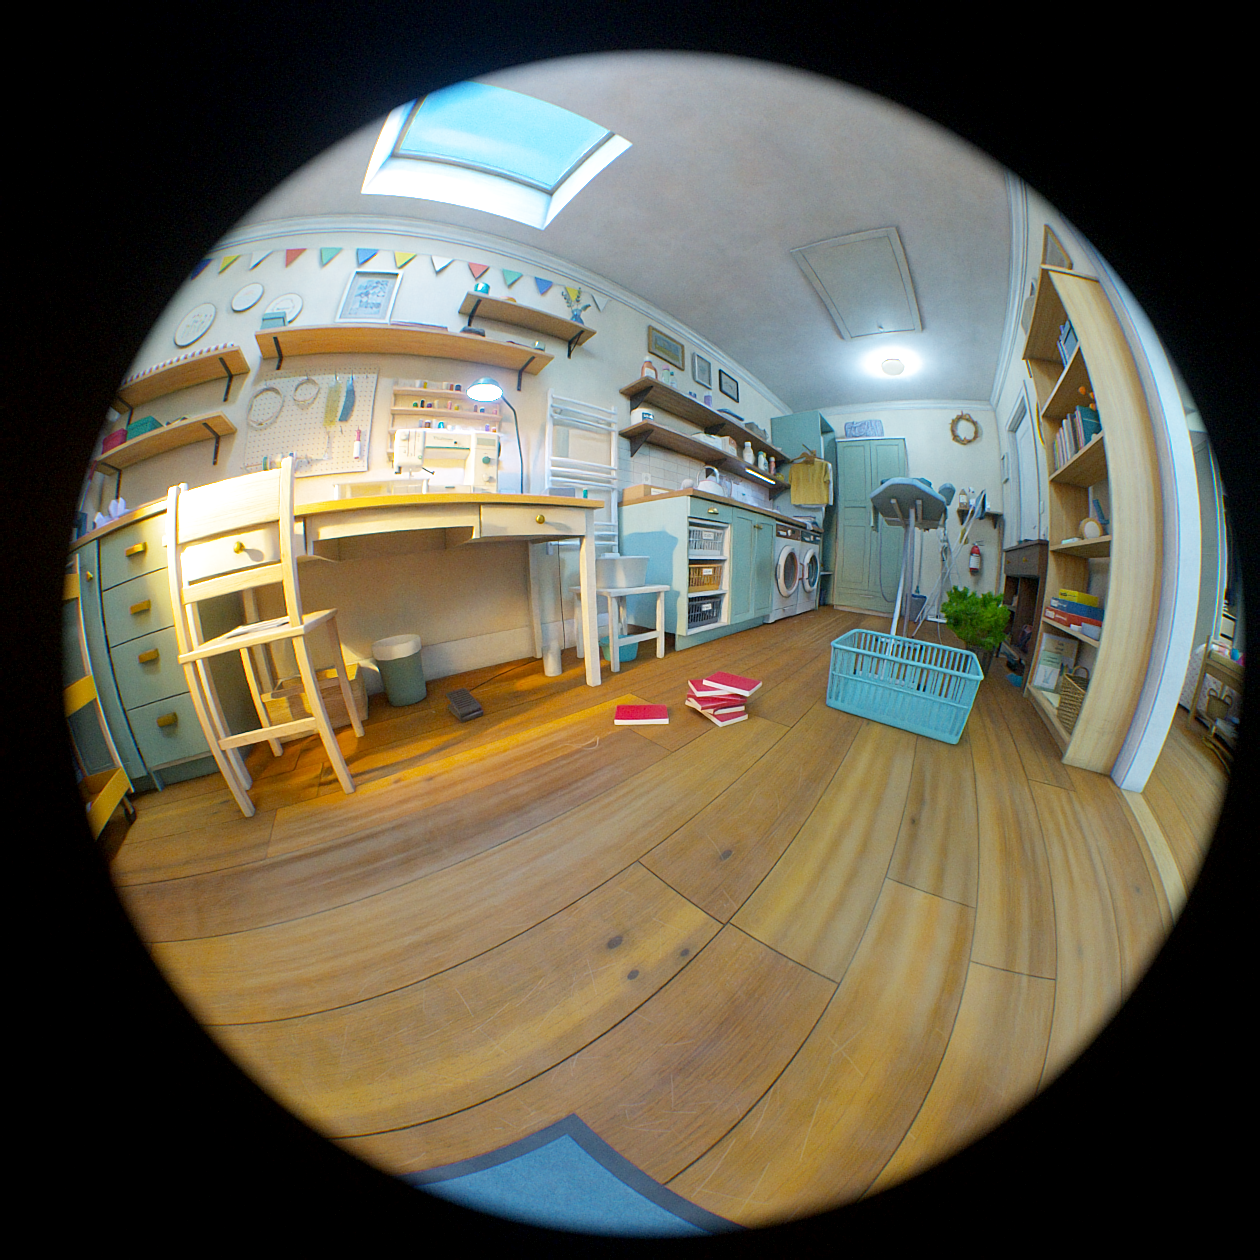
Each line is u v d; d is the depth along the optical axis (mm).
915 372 1897
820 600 3760
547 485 1577
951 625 1450
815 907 399
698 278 1377
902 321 1299
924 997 186
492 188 514
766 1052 187
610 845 567
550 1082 147
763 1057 180
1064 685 614
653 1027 237
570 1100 127
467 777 735
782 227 805
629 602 2091
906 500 1171
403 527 745
